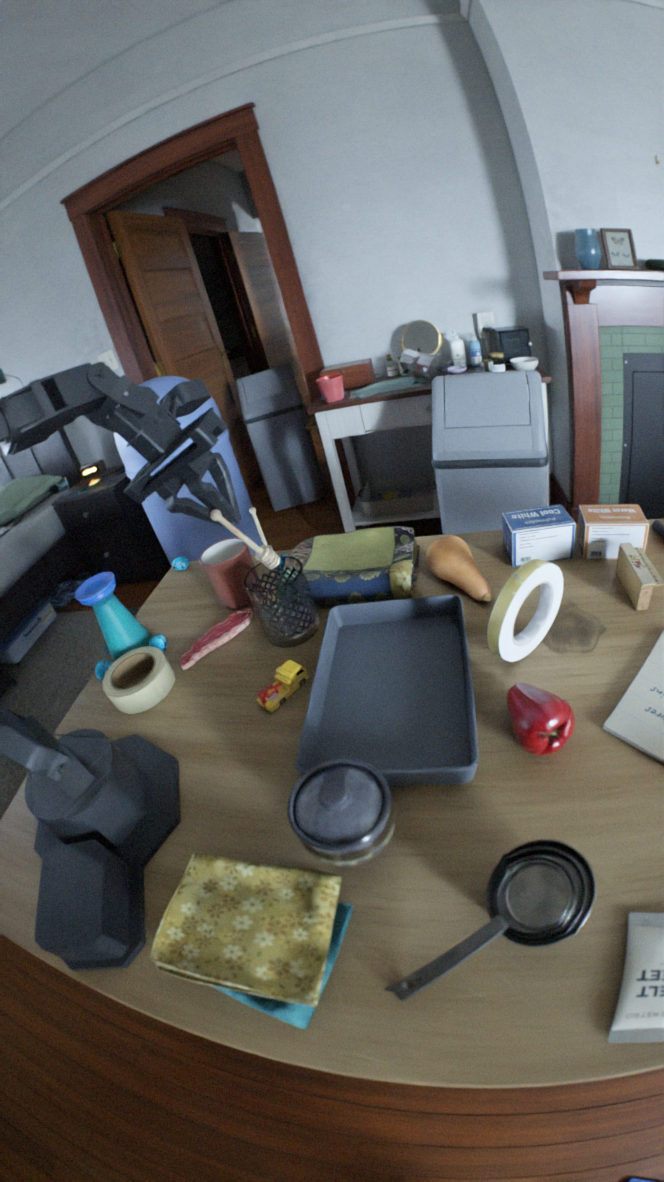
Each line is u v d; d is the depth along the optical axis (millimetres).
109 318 1972
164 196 2345
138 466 1653
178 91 1168
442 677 515
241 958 286
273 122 1273
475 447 1255
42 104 1161
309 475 2709
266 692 540
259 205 1531
